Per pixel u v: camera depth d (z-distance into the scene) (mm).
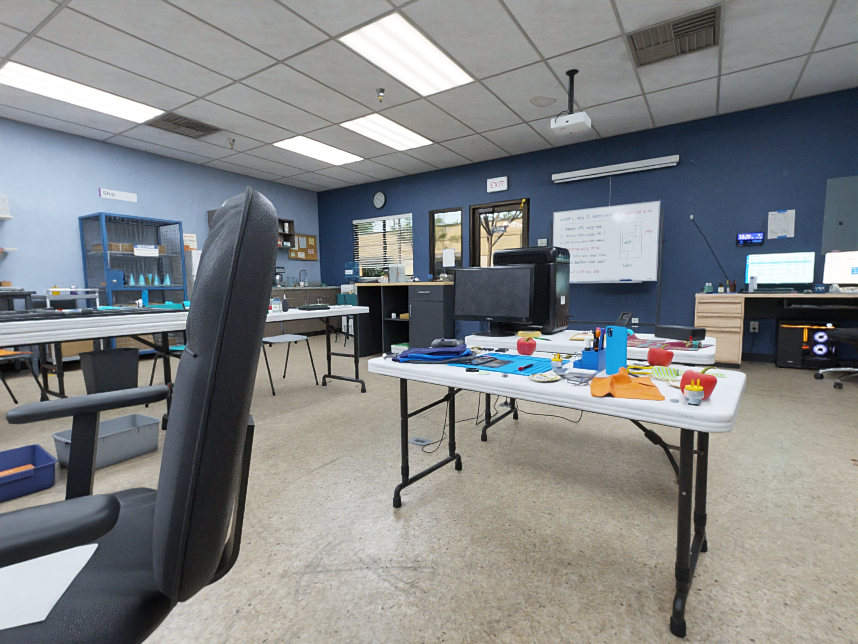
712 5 2932
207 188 6593
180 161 6252
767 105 4604
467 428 2711
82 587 589
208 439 507
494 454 2295
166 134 5223
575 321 5406
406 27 3096
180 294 6095
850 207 4324
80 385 4091
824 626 1159
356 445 2449
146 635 566
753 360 4841
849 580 1334
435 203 6948
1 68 3680
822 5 2982
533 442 2462
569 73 3767
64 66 3646
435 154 6087
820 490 1890
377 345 5698
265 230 552
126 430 2275
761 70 3853
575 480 1987
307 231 8247
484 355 1782
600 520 1655
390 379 4143
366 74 3773
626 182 5391
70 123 4886
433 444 2448
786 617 1187
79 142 5276
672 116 4851
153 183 5965
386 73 3748
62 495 1928
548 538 1541
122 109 4493
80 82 3922
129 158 5717
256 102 4327
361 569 1387
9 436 2715
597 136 5451
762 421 2803
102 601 562
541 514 1699
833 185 4377
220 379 509
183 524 504
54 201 5099
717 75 3919
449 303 4742
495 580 1328
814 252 4339
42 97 4233
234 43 3291
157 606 583
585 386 1241
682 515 1137
